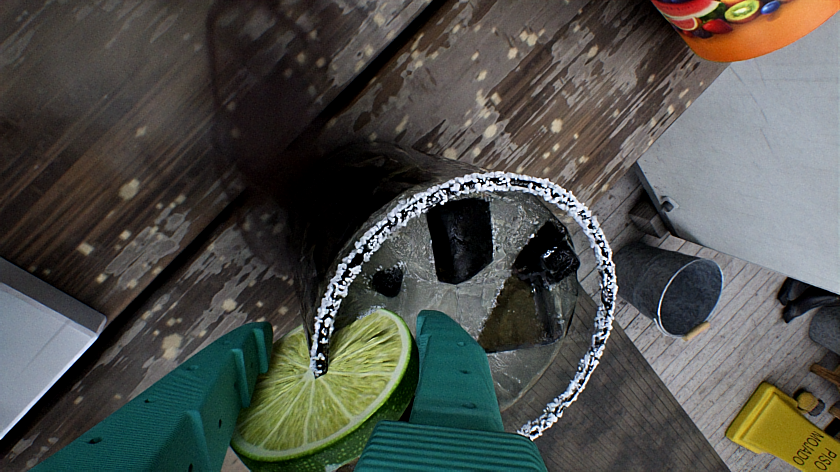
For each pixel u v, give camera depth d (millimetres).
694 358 1818
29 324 154
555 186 109
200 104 166
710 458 2096
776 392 2039
